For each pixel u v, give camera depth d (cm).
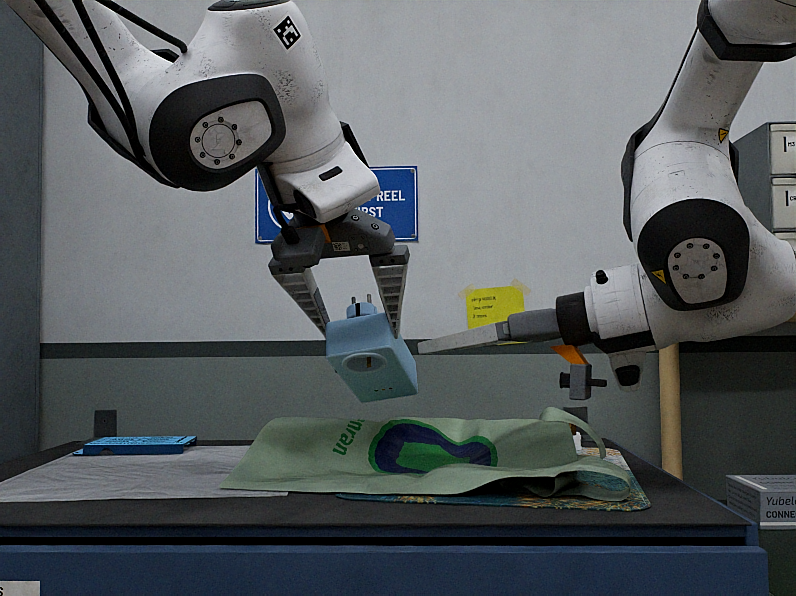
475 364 111.8
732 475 100.8
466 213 113.0
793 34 48.6
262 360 113.1
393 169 113.6
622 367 72.0
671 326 66.8
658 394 110.5
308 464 82.3
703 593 59.1
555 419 88.6
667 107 65.8
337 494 71.6
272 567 60.5
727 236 58.3
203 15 116.2
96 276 114.9
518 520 61.7
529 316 69.5
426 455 87.3
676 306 63.8
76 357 114.3
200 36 57.7
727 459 109.6
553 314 71.1
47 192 115.8
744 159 98.7
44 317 114.9
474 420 96.3
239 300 113.8
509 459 83.2
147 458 94.1
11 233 105.6
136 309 114.4
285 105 60.4
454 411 111.6
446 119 113.9
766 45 53.7
